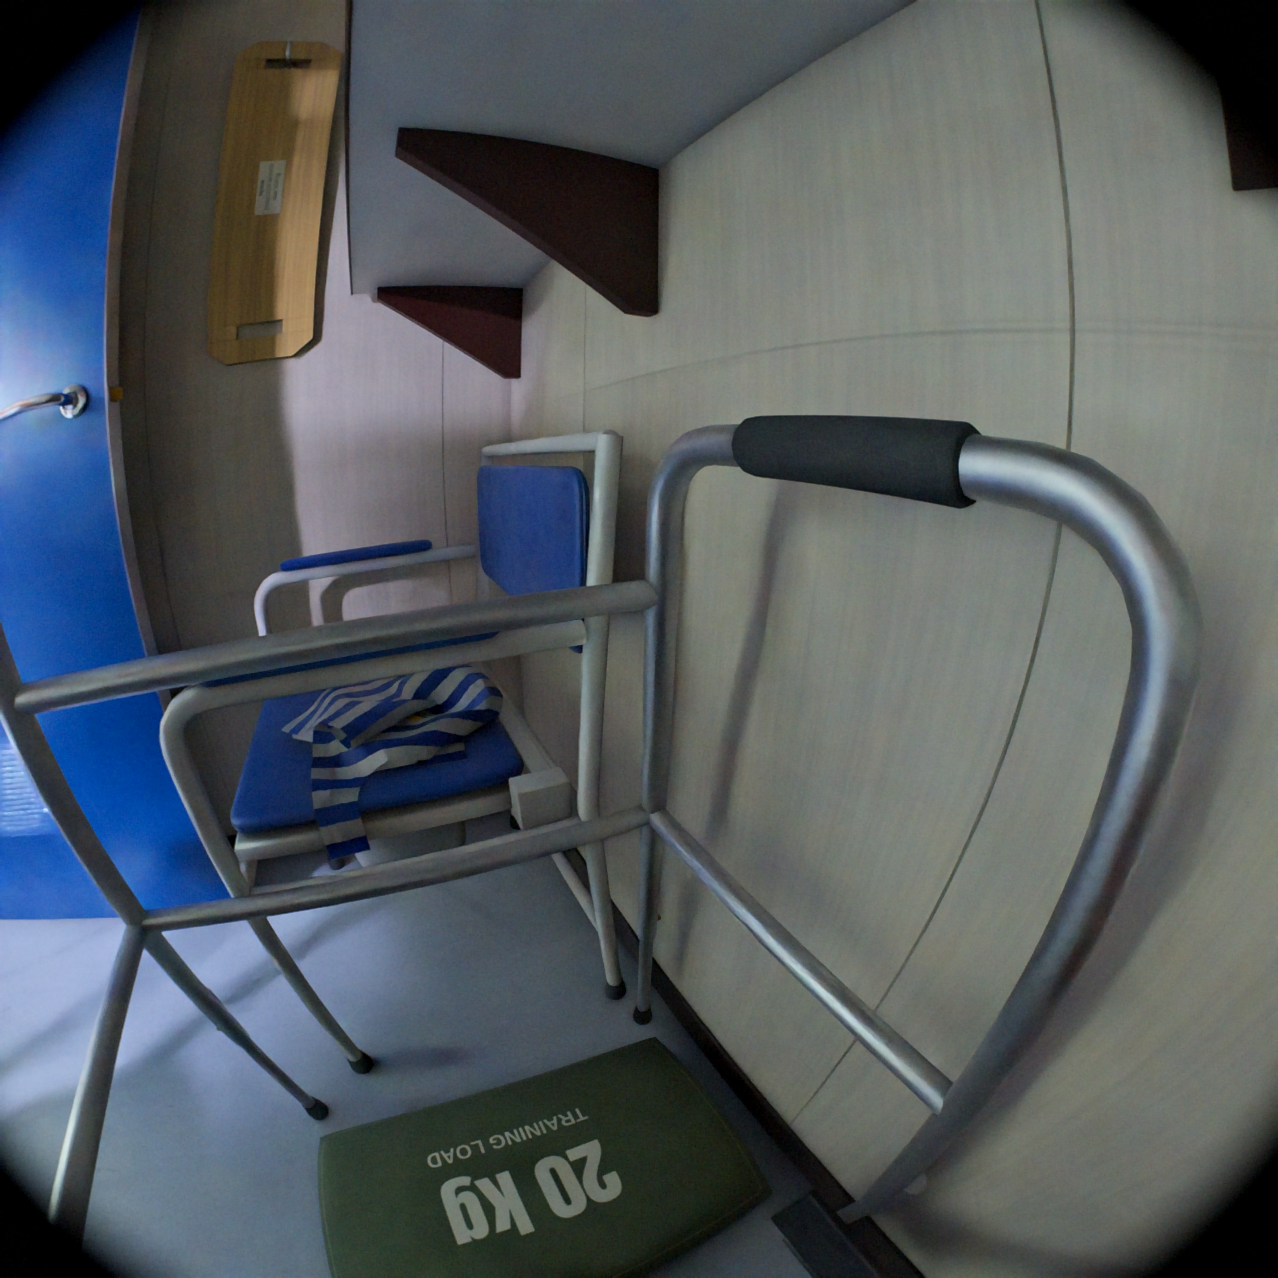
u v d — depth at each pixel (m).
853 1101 0.366
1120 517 0.105
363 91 0.221
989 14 0.107
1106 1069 0.161
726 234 0.352
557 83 0.252
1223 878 0.126
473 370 0.897
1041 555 0.211
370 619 0.296
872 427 0.181
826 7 0.153
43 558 0.465
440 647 0.445
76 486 0.463
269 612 0.857
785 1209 0.298
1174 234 0.100
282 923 0.807
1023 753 0.234
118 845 0.643
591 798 0.576
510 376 0.873
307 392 0.759
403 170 0.355
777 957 0.331
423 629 0.307
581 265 0.414
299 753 0.579
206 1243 0.242
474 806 0.573
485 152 0.325
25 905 0.558
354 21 0.149
